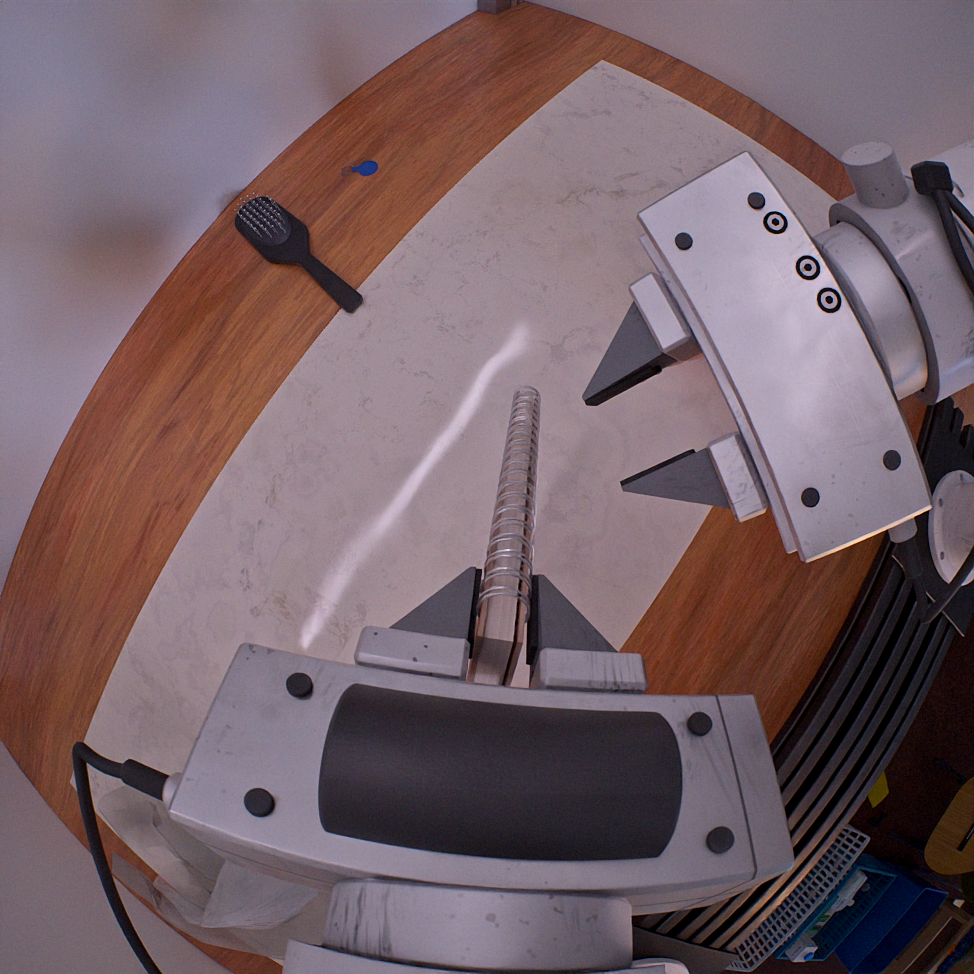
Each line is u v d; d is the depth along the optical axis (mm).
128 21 190
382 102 493
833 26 290
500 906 58
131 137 296
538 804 72
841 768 347
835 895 829
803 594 410
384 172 476
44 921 208
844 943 796
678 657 407
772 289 128
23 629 418
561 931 55
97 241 345
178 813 68
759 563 415
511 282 452
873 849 996
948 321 88
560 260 455
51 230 284
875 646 361
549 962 50
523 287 451
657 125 480
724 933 324
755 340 134
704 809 81
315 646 413
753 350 135
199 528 428
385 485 430
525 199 465
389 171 476
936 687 1069
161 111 303
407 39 485
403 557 422
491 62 501
